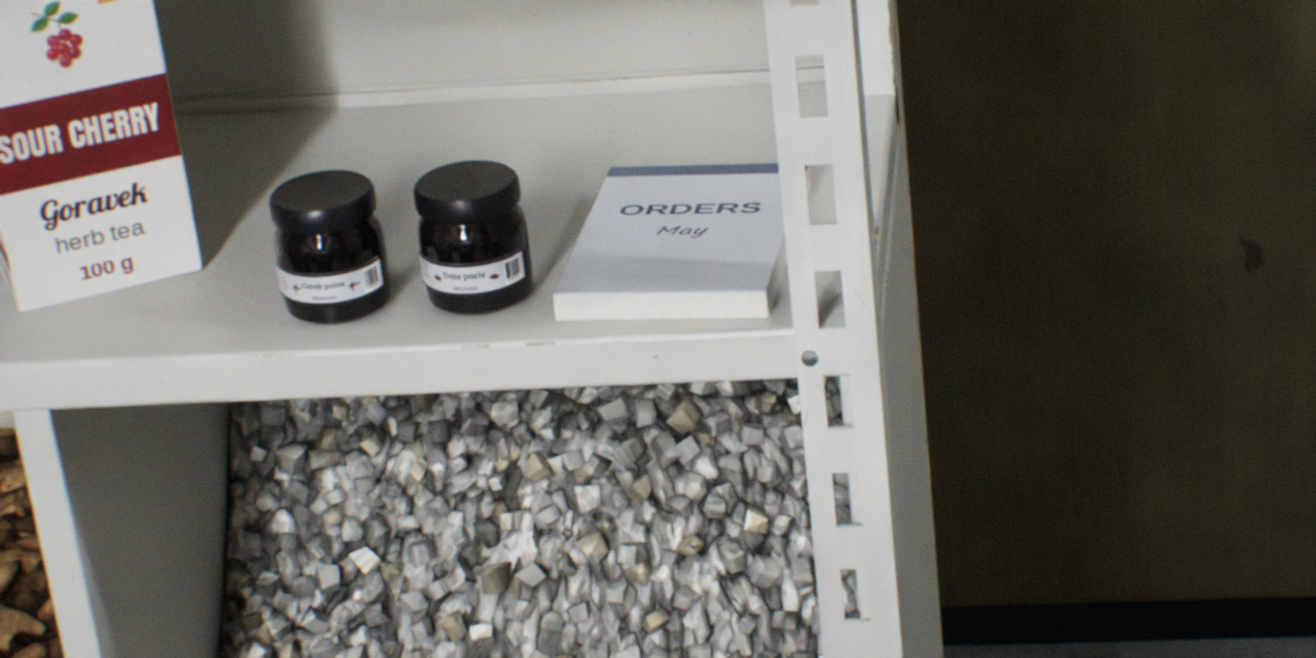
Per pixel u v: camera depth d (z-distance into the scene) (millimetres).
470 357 1391
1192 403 2969
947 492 3039
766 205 1456
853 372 1370
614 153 1566
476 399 1692
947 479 3033
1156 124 2845
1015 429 3001
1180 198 2876
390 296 1441
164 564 1593
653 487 1645
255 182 1579
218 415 1701
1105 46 2817
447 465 1683
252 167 1597
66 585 1473
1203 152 2853
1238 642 3071
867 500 1398
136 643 1543
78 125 1438
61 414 1447
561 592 1645
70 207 1452
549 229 1491
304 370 1403
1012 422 2997
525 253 1414
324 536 1690
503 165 1418
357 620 1674
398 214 1525
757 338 1372
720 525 1638
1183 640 3076
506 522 1654
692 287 1385
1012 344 2960
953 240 2918
